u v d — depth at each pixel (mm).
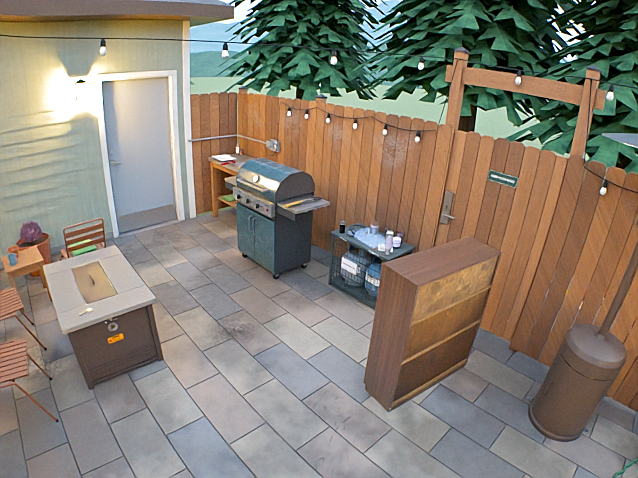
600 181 2317
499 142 2840
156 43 4195
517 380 2839
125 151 4520
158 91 4534
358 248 3876
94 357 2412
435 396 2693
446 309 2398
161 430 2240
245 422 2389
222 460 2098
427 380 2714
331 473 2082
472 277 2462
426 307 2262
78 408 2264
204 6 4026
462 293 2467
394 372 2405
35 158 3668
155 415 2341
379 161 3756
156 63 4304
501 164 2877
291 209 3528
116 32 3796
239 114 5367
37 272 3679
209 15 4119
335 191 4327
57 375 2498
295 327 3375
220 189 5676
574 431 2199
